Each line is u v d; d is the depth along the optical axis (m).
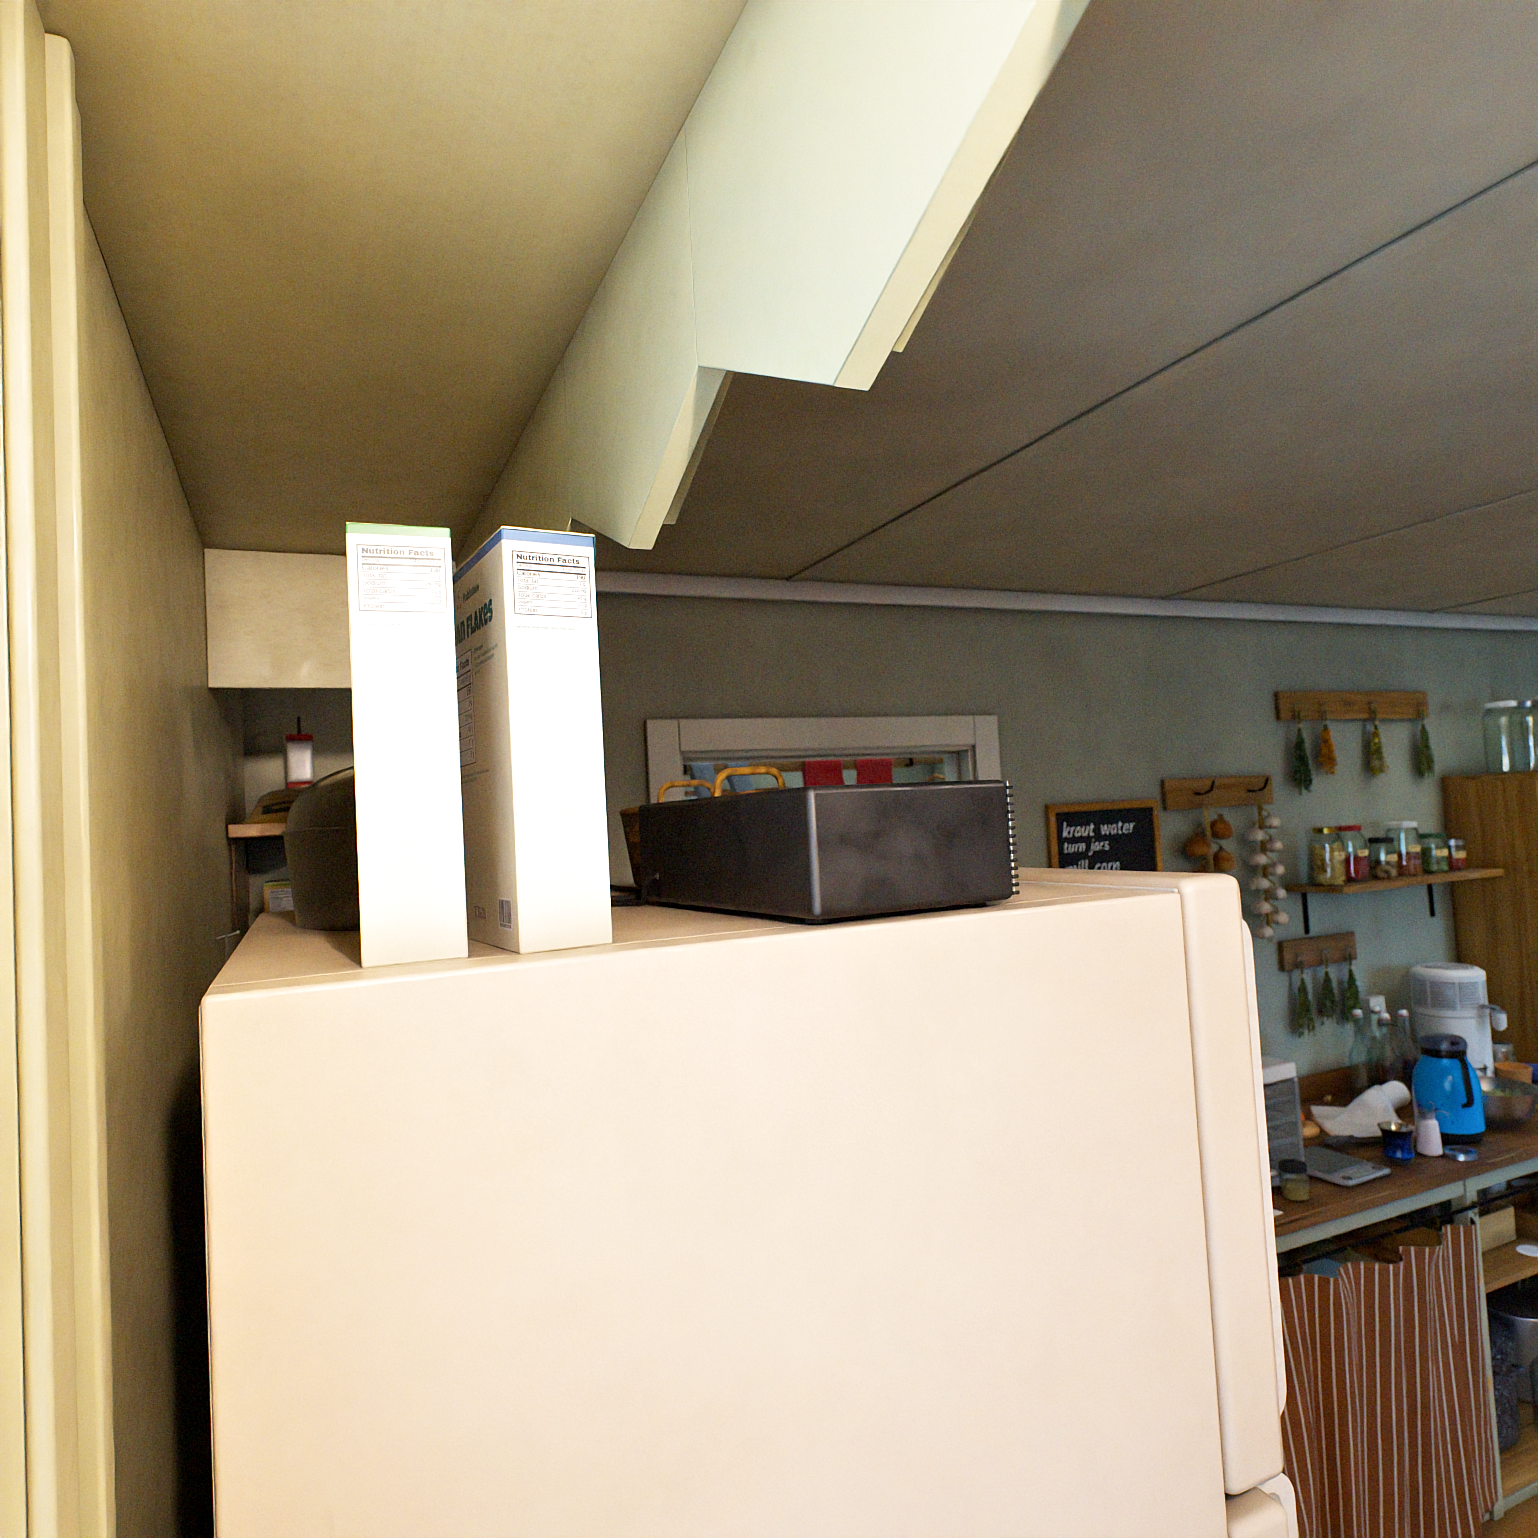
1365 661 3.424
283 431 0.964
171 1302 0.814
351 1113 0.581
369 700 0.652
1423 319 1.305
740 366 0.508
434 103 0.545
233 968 0.677
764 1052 0.687
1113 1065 0.807
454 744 0.669
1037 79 0.324
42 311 0.455
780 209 0.461
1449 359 1.433
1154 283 1.176
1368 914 3.348
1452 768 3.573
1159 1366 0.806
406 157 0.586
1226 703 3.149
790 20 0.446
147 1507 0.676
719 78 0.521
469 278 0.717
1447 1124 2.689
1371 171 0.984
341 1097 0.580
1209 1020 0.852
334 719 2.110
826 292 0.424
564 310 0.769
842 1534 0.687
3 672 0.420
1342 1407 2.297
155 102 0.533
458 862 0.665
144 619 0.796
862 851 0.741
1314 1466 2.290
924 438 1.624
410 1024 0.597
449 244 0.675
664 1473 0.641
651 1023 0.656
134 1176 0.670
